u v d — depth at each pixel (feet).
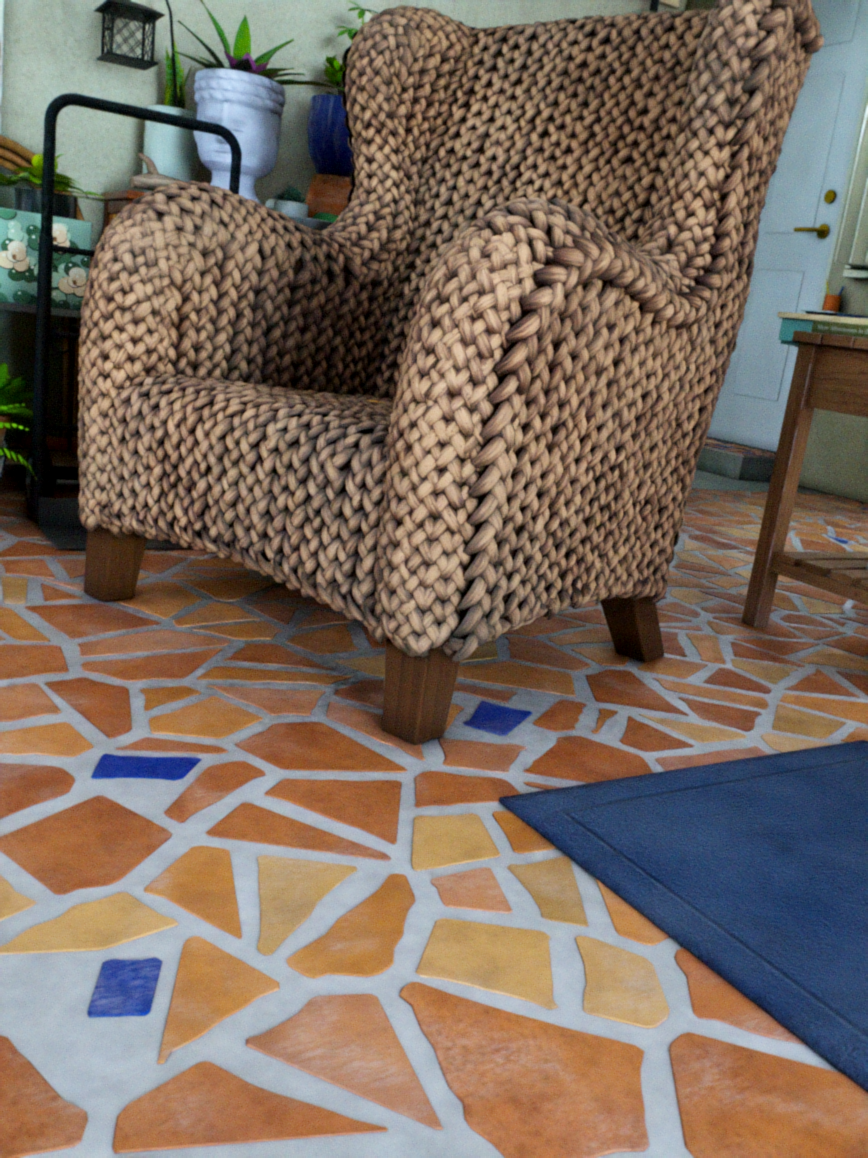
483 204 6.187
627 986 2.866
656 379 4.778
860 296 14.105
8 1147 2.083
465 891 3.233
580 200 5.792
